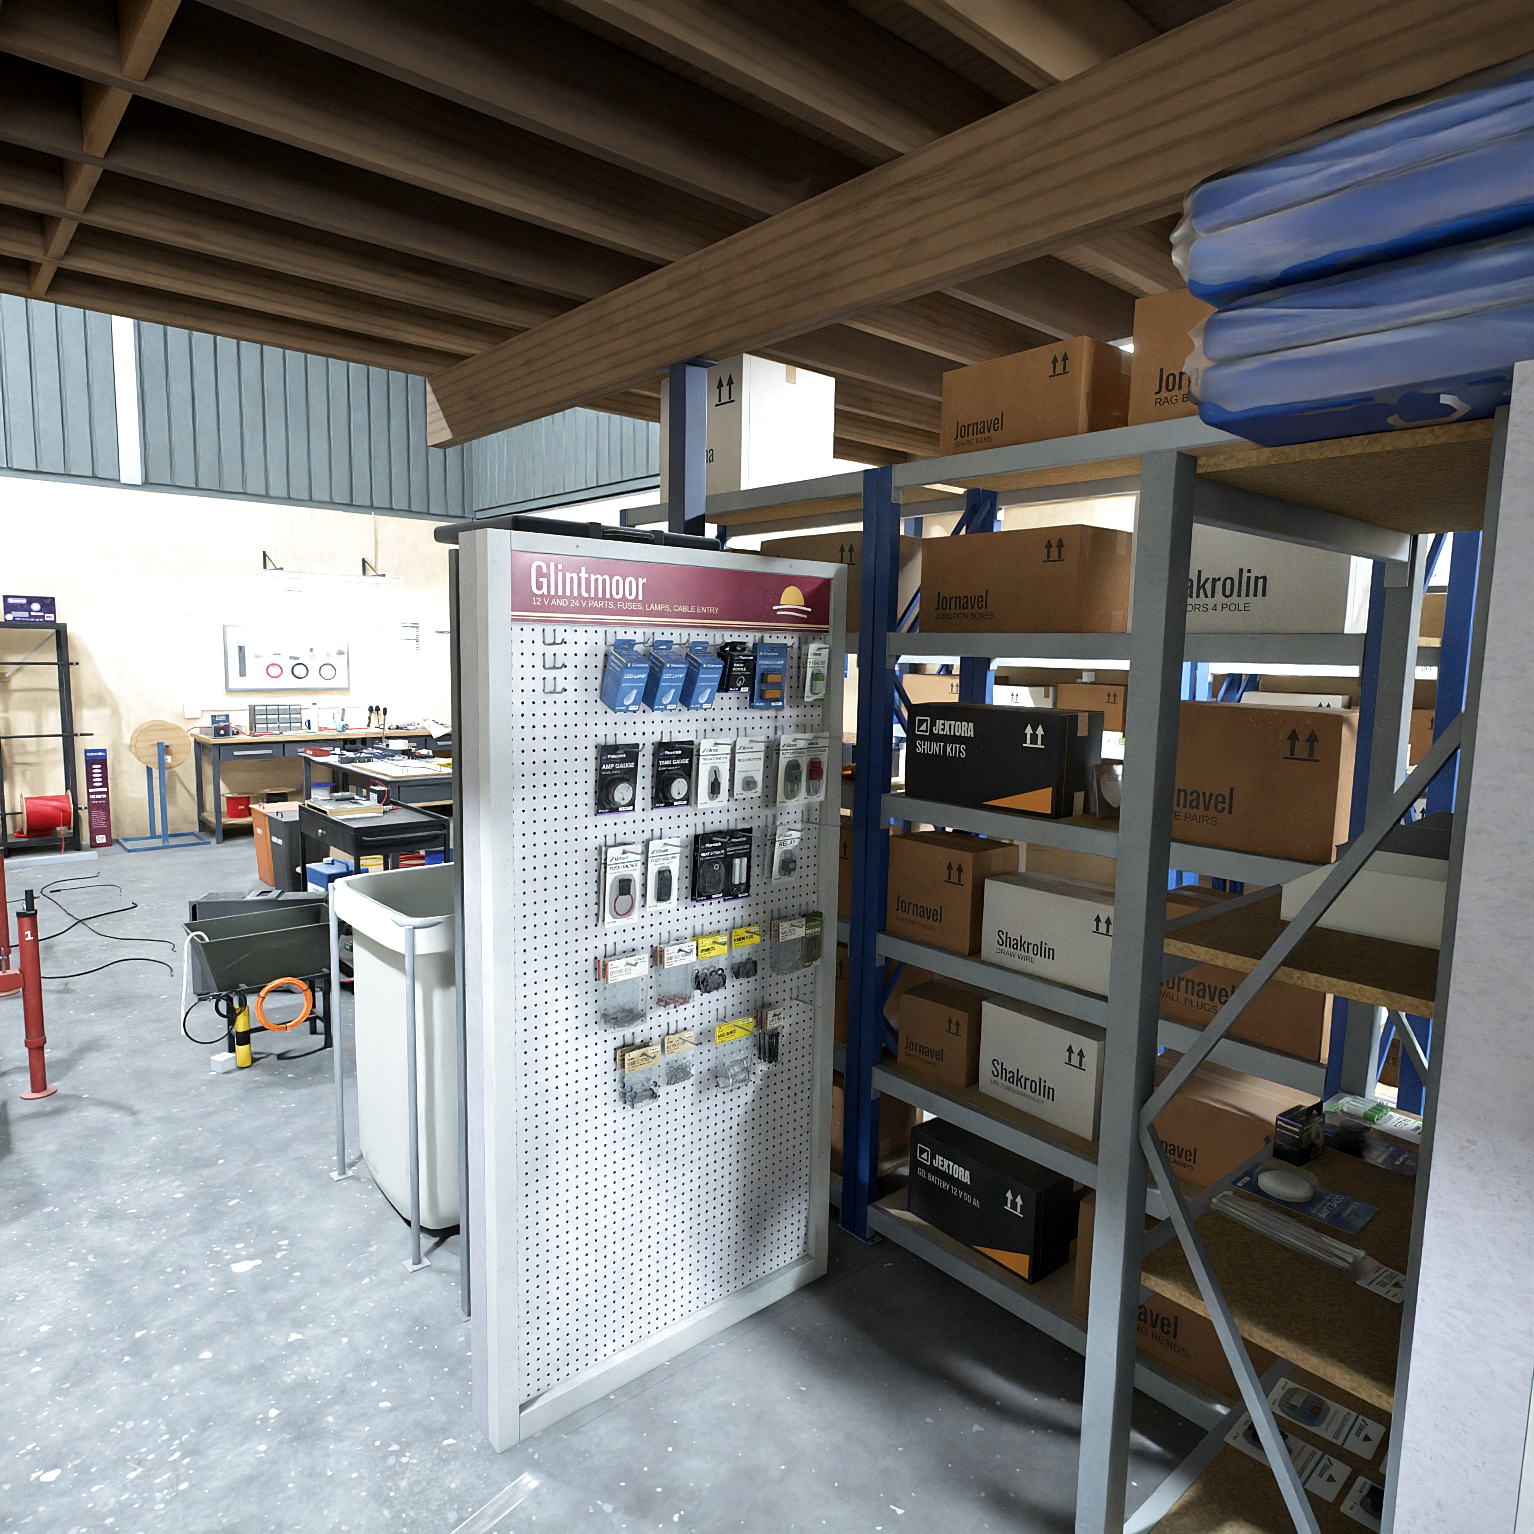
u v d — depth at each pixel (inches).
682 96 91.97
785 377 130.84
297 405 365.47
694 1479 83.30
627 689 83.59
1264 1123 85.58
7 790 320.76
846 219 92.46
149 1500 80.21
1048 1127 100.46
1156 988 46.28
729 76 75.79
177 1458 84.36
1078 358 92.12
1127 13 80.25
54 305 316.20
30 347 314.19
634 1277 94.72
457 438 157.72
